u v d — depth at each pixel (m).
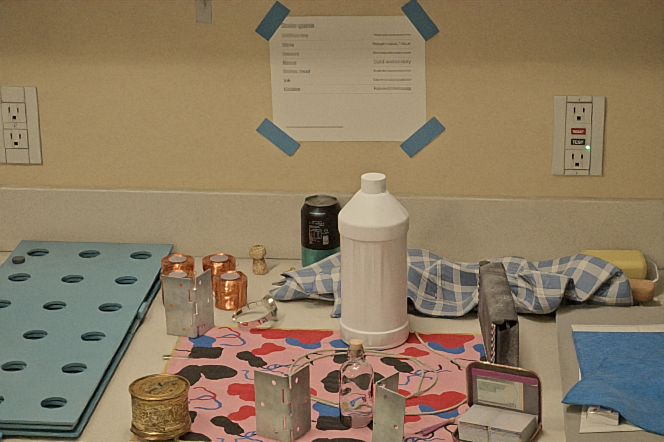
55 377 2.042
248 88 2.405
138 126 2.442
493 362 2.013
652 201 2.383
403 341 2.174
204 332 2.216
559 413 1.990
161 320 2.264
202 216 2.458
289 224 2.448
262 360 2.137
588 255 2.278
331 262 2.337
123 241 2.484
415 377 2.085
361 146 2.417
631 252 2.352
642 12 2.310
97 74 2.422
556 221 2.404
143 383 1.949
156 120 2.436
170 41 2.394
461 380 2.076
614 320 2.213
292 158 2.434
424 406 2.010
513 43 2.343
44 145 2.467
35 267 2.382
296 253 2.462
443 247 2.435
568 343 2.147
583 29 2.327
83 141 2.459
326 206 2.375
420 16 2.342
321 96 2.396
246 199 2.442
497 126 2.386
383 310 2.143
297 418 1.928
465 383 2.068
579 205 2.392
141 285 2.314
